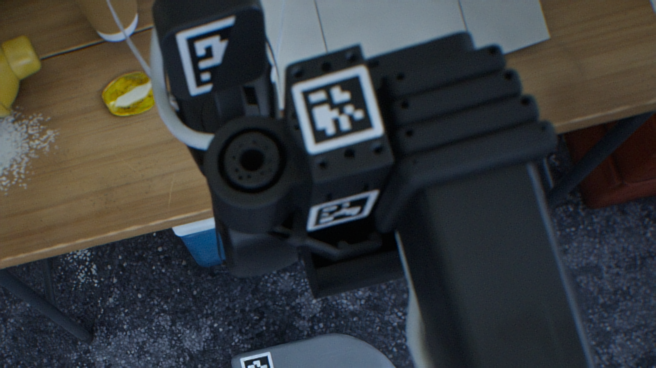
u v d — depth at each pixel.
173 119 0.314
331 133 0.220
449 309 0.218
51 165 0.549
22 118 0.558
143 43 0.549
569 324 0.208
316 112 0.221
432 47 0.229
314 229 0.275
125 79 0.546
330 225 0.274
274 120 0.247
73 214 0.541
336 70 0.222
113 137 0.543
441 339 0.235
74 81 0.555
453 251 0.216
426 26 0.511
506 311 0.211
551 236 0.212
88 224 0.538
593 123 0.501
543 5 0.501
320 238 0.277
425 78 0.223
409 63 0.229
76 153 0.547
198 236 1.043
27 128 0.556
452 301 0.215
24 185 0.551
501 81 0.217
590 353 0.206
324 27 0.524
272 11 0.525
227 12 0.257
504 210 0.214
